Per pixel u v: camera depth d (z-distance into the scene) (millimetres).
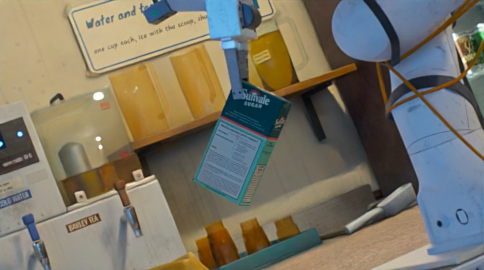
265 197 3672
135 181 3175
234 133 1921
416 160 1805
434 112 1755
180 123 3617
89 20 3564
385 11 1720
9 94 3442
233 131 1922
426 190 1788
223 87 3692
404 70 1848
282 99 1896
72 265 3061
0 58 3453
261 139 1903
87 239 3088
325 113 3805
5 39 3469
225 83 3697
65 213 3088
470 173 1736
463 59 3486
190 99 3644
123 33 3596
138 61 3606
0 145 3049
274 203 3680
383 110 3632
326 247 2912
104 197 3130
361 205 3767
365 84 3671
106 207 3123
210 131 3648
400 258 1891
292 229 3664
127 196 3080
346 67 3613
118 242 3117
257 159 1904
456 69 1808
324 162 3770
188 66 3663
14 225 3026
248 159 1909
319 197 3740
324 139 3786
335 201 3736
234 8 1880
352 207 3754
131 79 3587
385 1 1725
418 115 1781
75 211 3092
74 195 3110
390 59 1832
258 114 1908
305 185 3730
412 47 1795
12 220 3027
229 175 1919
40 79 3484
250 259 3225
